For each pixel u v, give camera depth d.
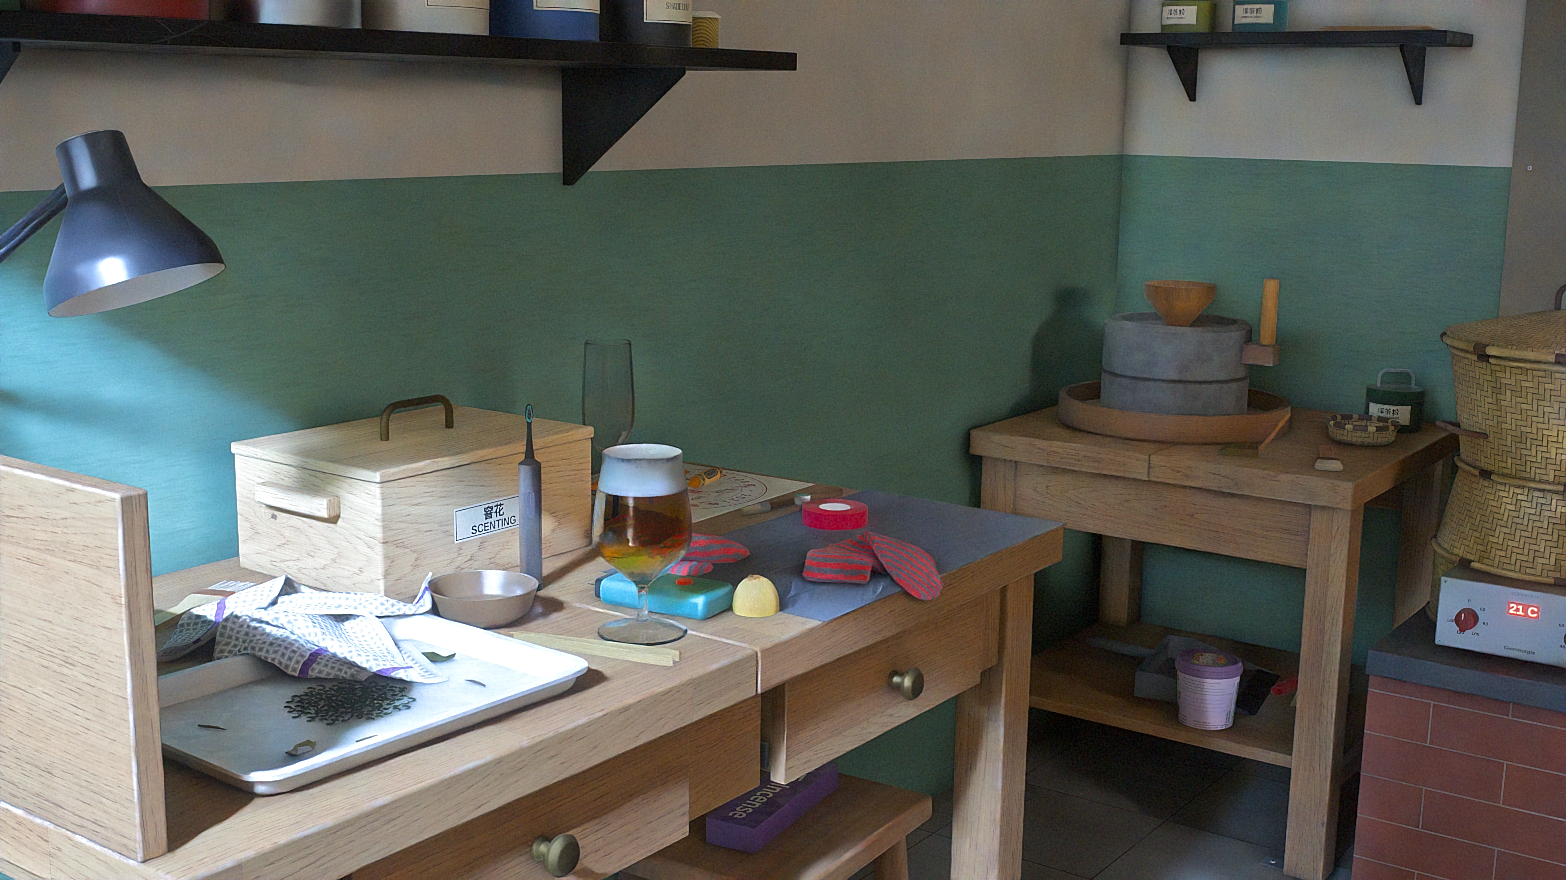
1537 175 2.996
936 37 2.825
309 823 1.150
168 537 1.748
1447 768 2.644
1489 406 2.638
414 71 1.935
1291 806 2.814
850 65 2.634
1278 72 3.244
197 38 1.430
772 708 1.631
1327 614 2.732
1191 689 2.932
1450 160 3.084
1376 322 3.204
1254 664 3.243
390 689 1.400
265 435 1.831
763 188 2.493
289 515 1.712
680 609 1.619
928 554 1.782
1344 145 3.191
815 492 2.159
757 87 2.452
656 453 1.567
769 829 1.865
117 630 1.058
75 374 1.641
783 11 2.479
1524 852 2.593
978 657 1.924
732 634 1.576
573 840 1.346
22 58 1.558
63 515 1.075
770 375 2.564
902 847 2.003
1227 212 3.342
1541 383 2.555
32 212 1.339
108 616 1.062
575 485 1.852
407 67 1.926
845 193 2.665
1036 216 3.184
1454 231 3.098
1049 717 3.497
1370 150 3.165
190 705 1.361
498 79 2.042
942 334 2.959
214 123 1.732
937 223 2.900
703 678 1.476
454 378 2.044
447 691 1.403
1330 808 2.793
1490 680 2.567
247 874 1.102
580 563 1.811
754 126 2.457
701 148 2.366
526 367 2.141
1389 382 3.206
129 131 1.656
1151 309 3.465
